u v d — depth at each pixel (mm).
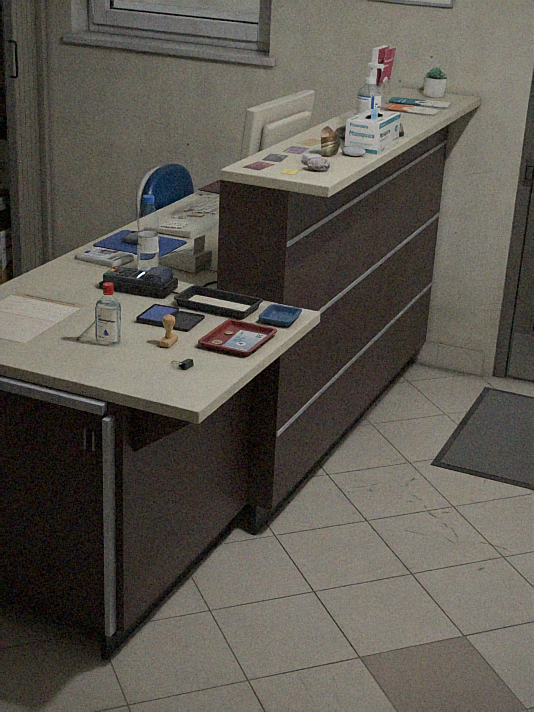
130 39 4776
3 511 2848
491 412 4285
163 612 3073
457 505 3659
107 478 2632
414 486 3759
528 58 4106
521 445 4050
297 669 2881
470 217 4397
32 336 2840
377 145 3290
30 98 4898
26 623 3002
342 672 2879
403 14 4234
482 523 3566
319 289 3371
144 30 4827
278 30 4453
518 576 3307
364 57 4350
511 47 4117
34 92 4930
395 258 4019
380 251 3842
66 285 3185
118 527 2710
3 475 2806
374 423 4169
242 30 4624
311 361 3435
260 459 3337
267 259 3101
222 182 3076
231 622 3046
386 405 4312
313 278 3306
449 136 4321
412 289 4306
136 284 3130
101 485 2687
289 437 3394
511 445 4047
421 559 3365
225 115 4670
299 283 3211
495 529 3537
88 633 2976
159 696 2766
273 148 3313
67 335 2858
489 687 2852
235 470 3275
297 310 3046
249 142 3406
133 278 3137
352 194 3467
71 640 2946
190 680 2824
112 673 2835
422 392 4434
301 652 2944
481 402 4362
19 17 4691
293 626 3042
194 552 3124
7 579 2926
